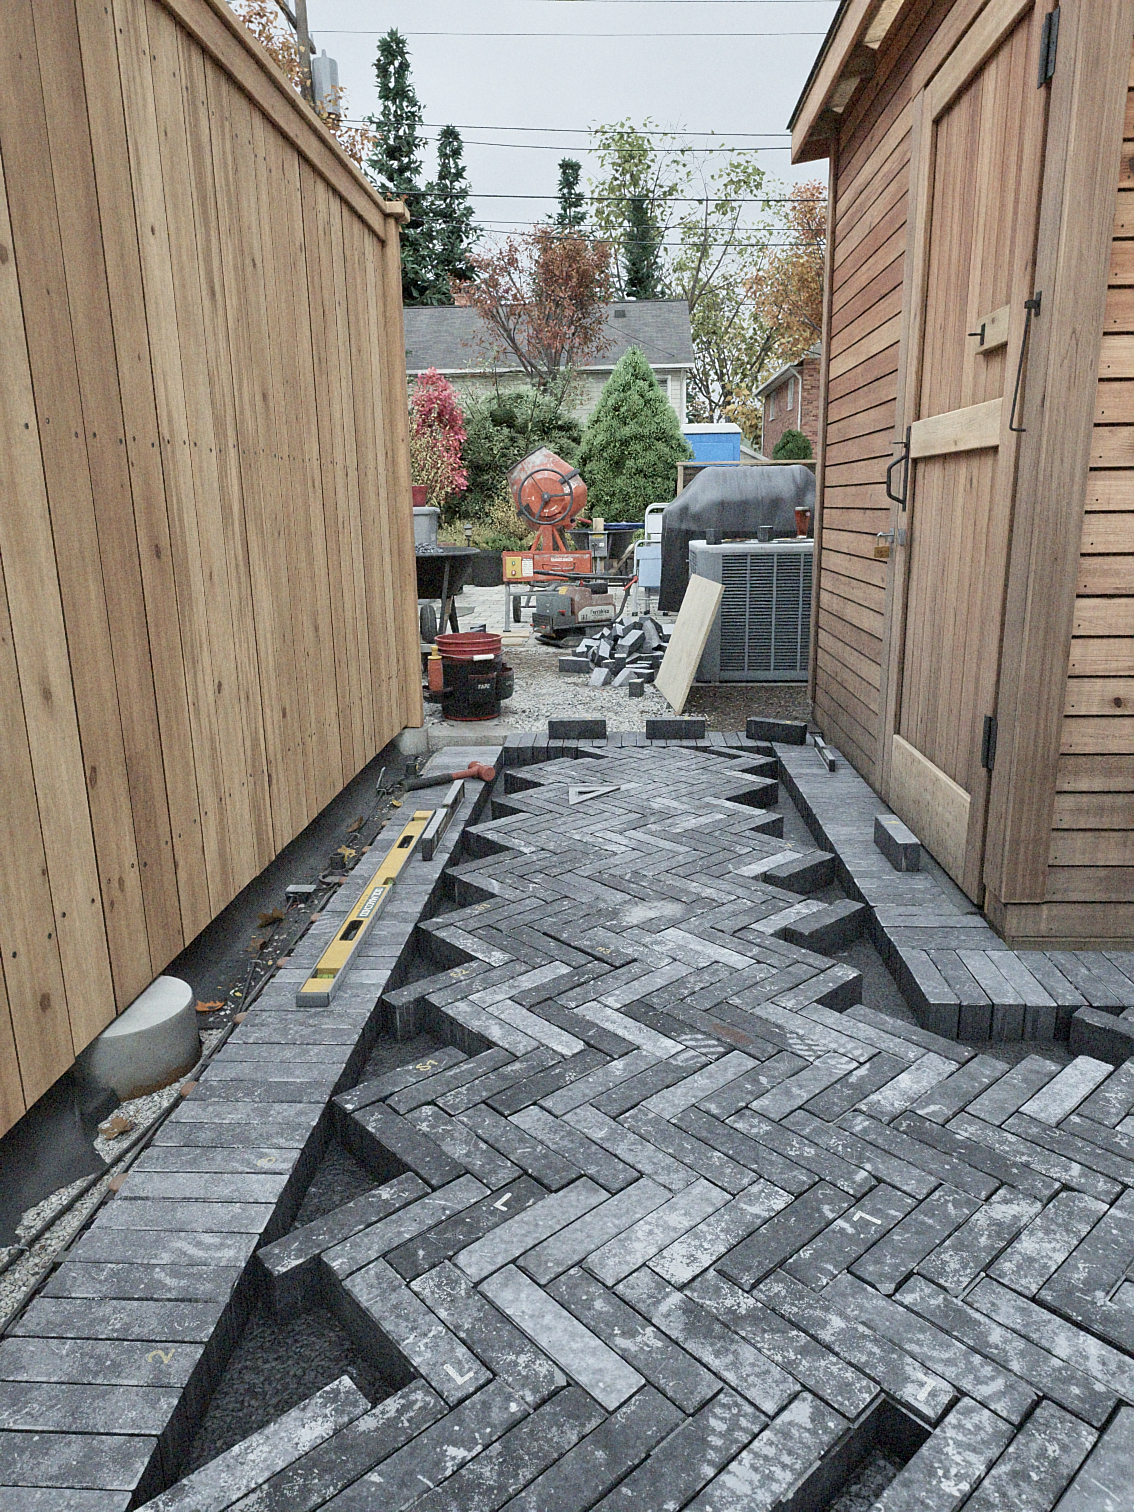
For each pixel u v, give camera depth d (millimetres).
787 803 3464
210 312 2219
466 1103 1620
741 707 4709
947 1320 1177
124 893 1827
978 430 2284
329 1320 1293
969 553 2402
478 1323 1185
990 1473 992
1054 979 2001
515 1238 1321
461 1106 1612
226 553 2304
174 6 2005
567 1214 1364
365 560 3532
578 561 7318
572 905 2412
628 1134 1533
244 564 2413
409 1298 1223
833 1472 1042
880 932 2288
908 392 2845
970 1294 1215
